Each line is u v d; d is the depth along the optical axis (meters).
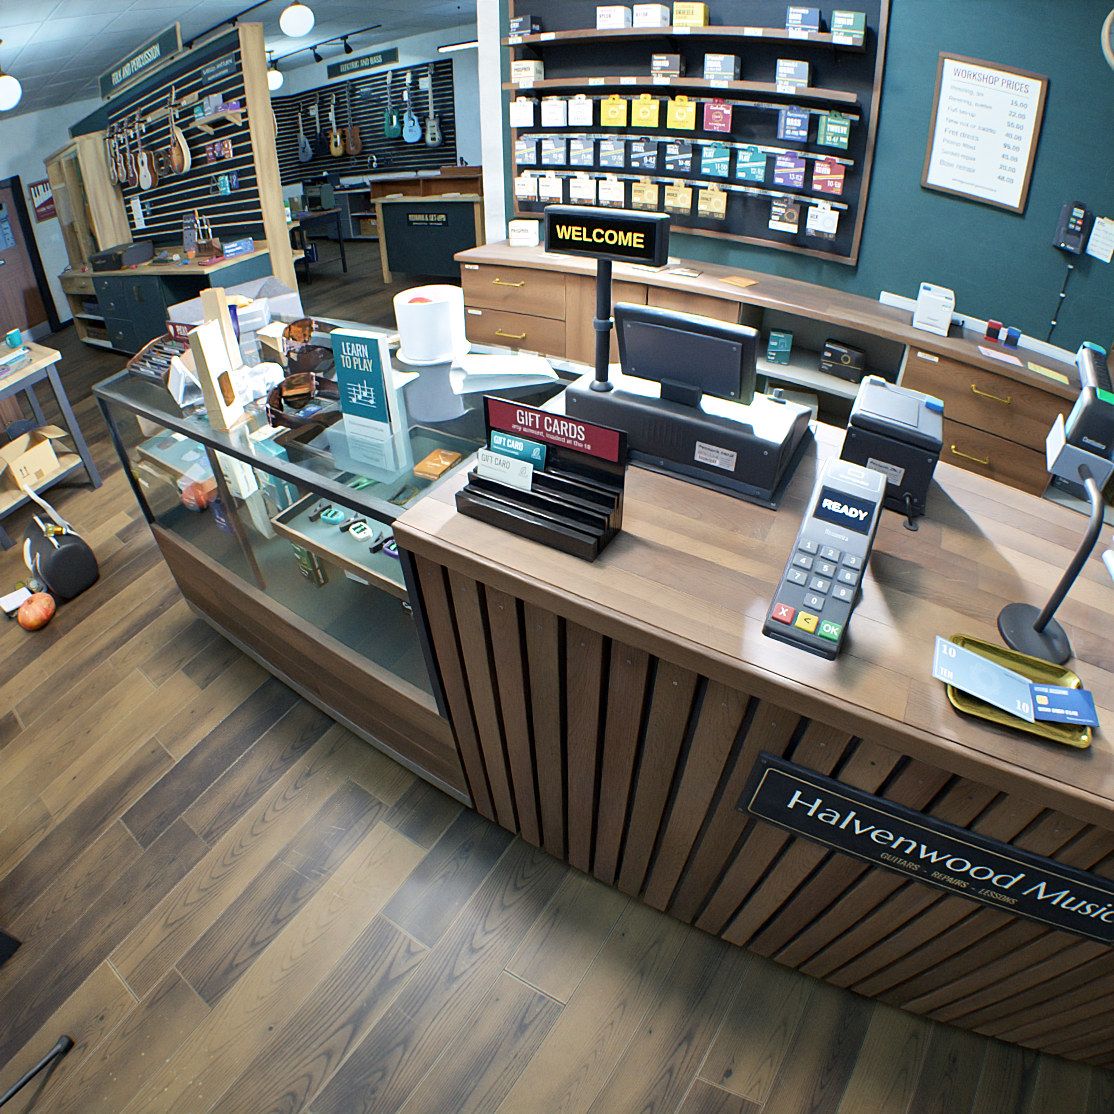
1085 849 0.487
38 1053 0.779
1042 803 0.475
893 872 0.672
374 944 1.156
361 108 6.840
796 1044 0.967
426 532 0.776
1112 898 0.485
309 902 1.220
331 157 7.598
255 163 2.912
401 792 1.477
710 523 0.790
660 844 0.996
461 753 1.205
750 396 0.807
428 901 1.249
